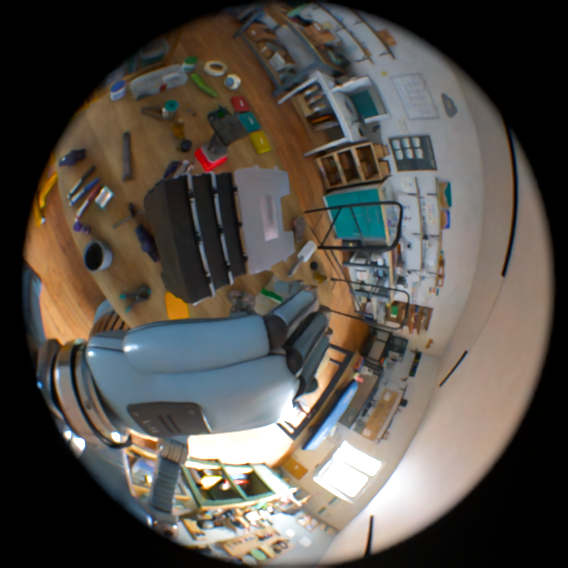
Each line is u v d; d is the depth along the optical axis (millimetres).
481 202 911
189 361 56
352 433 2819
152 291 421
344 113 1175
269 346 71
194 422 55
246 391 64
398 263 2236
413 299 2781
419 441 1490
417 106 796
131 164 277
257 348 67
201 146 392
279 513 1166
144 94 171
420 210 1653
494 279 780
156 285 429
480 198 897
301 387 89
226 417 63
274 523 841
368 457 2238
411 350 3582
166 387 50
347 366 1745
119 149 220
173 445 241
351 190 1874
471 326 1346
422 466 765
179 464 217
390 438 2273
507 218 408
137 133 244
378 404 3055
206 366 59
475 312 1285
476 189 887
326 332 143
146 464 574
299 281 142
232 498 1146
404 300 2975
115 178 251
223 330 64
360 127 1439
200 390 56
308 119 1532
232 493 1276
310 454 2711
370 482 1663
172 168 373
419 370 3084
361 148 1745
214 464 1320
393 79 691
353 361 1786
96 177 191
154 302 428
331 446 2704
